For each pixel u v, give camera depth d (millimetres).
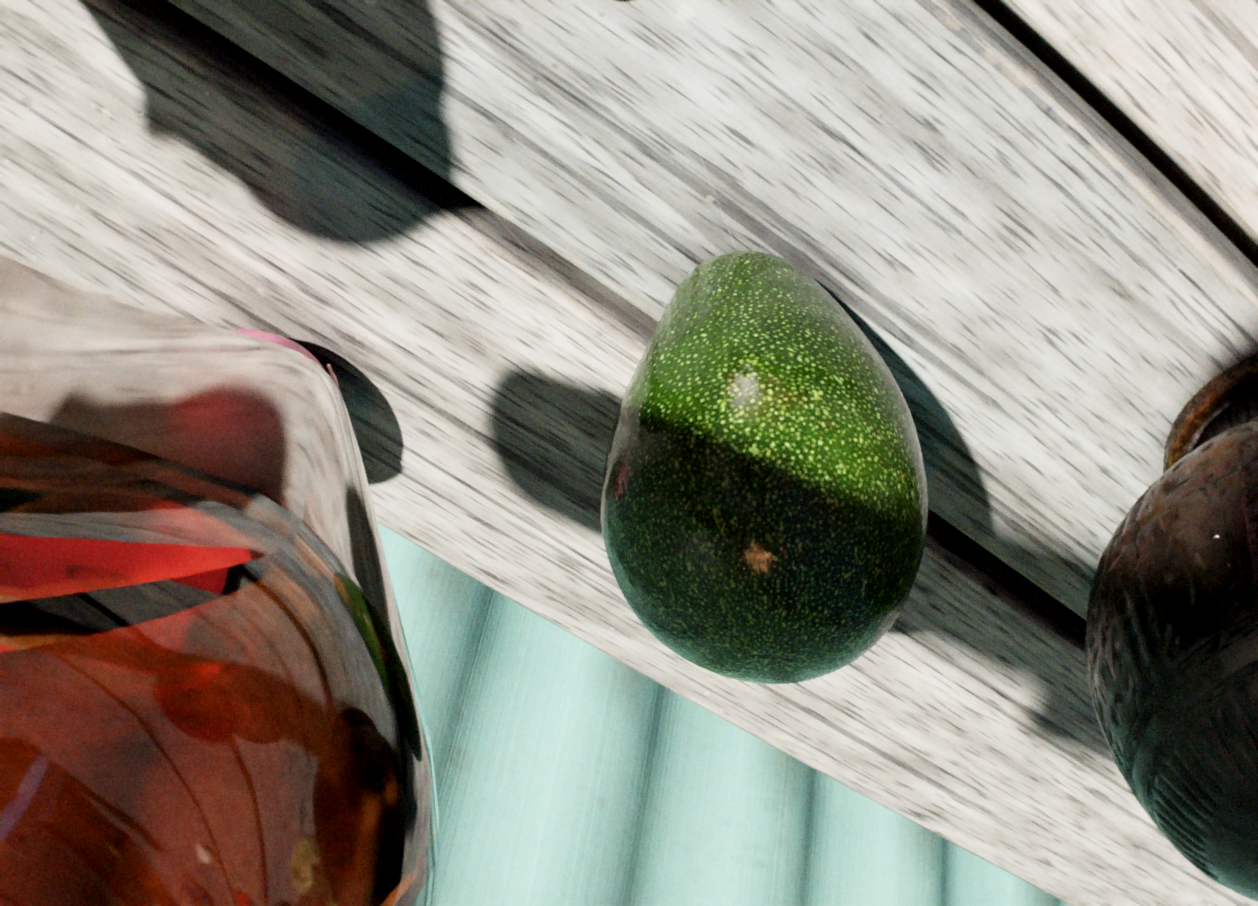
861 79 297
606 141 318
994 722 458
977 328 342
